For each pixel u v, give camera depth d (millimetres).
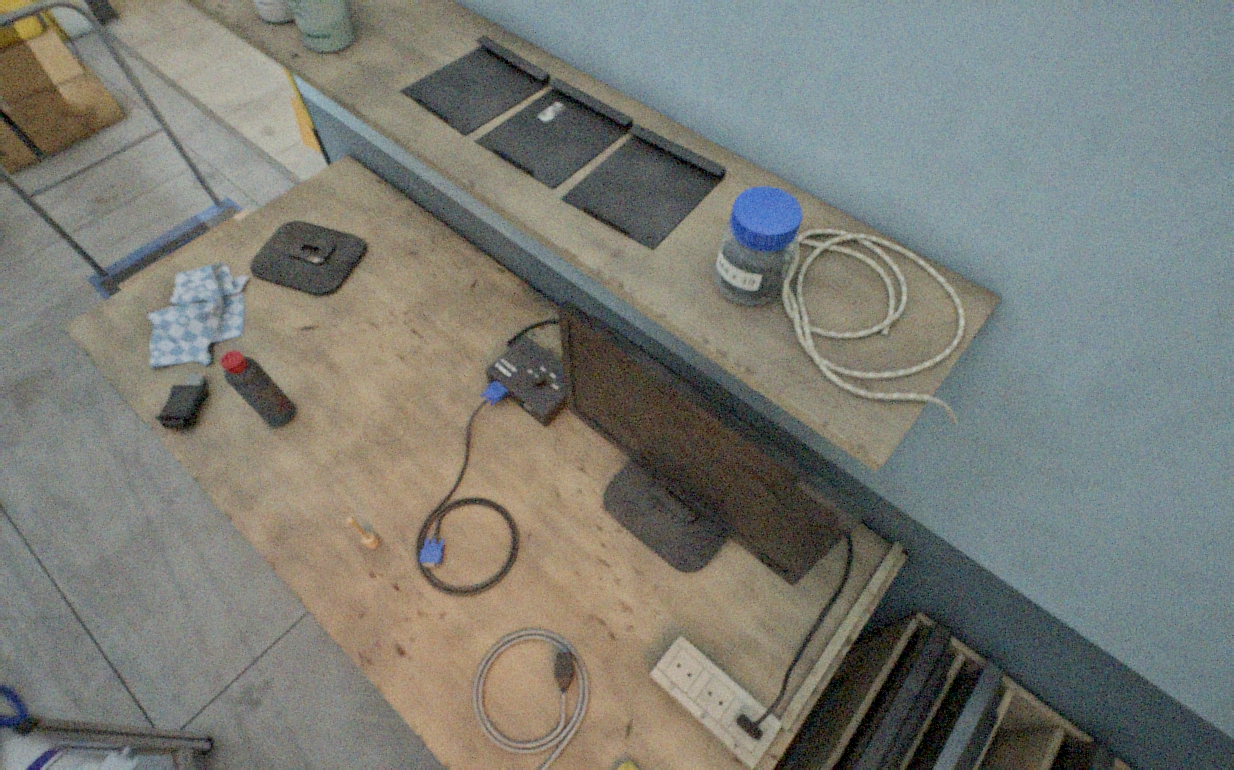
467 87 775
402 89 772
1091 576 791
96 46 3098
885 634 1223
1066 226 538
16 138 2570
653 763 877
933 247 635
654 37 695
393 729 1598
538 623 971
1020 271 591
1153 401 588
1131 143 469
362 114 754
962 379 721
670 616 979
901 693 986
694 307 606
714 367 1057
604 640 959
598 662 943
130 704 1618
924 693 1006
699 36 656
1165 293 521
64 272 2356
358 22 849
